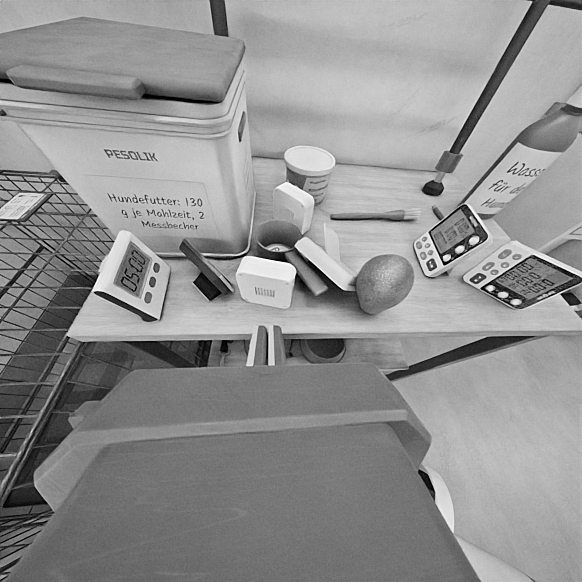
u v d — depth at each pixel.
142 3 0.321
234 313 0.273
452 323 0.298
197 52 0.194
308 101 0.431
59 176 0.497
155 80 0.148
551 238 0.453
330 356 0.695
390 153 0.526
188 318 0.263
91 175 0.204
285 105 0.435
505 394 0.904
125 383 0.062
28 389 0.736
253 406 0.058
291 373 0.072
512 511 0.692
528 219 0.494
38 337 0.765
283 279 0.225
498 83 0.348
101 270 0.210
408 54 0.380
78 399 0.721
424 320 0.296
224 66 0.177
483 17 0.348
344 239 0.375
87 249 0.711
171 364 0.426
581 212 0.408
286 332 0.266
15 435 0.676
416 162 0.548
